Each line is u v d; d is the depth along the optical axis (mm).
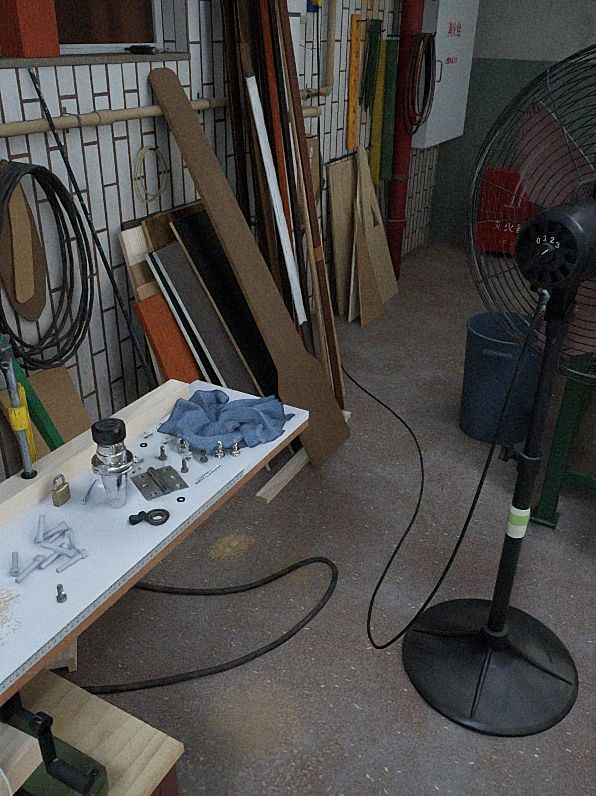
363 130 3728
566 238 1139
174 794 1101
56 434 1707
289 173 2564
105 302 2320
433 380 3102
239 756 1493
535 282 1202
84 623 940
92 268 2085
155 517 1106
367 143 3813
